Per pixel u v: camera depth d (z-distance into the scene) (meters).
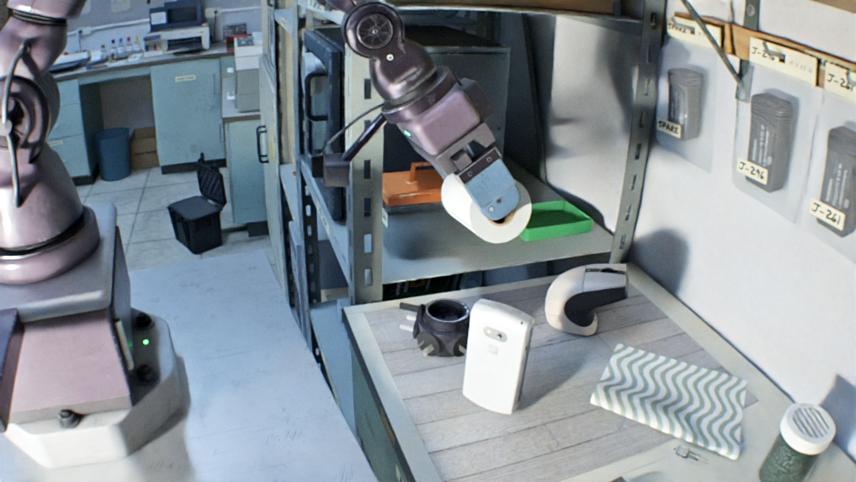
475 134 0.489
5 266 0.411
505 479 0.516
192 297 0.744
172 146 3.515
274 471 0.491
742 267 0.686
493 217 0.516
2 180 0.400
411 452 0.549
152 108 3.962
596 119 0.977
